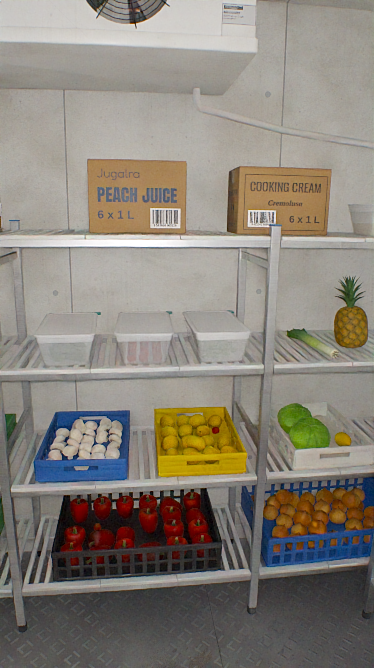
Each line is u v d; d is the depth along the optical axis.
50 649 1.582
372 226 1.534
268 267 1.437
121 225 1.452
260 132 1.753
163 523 1.938
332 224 1.872
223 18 1.157
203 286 1.872
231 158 1.764
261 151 1.770
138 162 1.414
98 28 1.130
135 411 1.968
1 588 1.597
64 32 1.110
